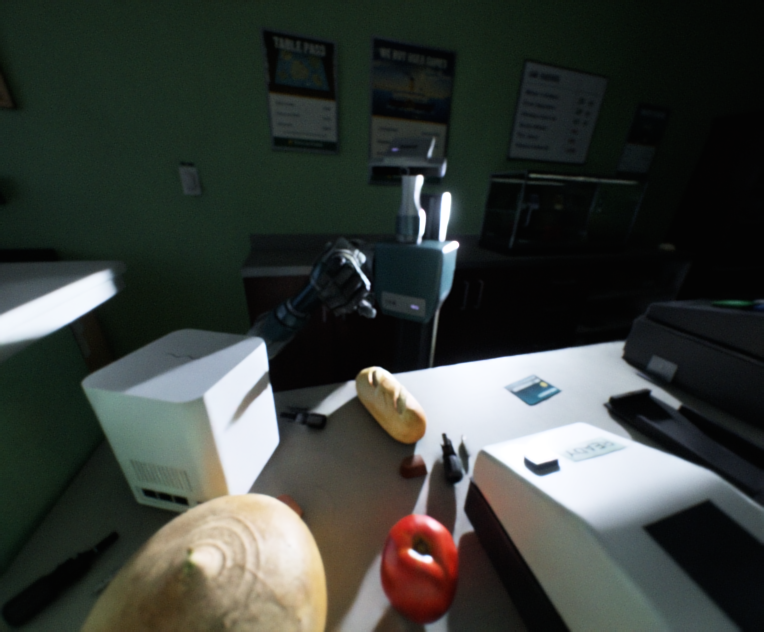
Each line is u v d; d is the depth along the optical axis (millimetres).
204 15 1127
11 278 281
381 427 397
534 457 219
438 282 740
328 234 1576
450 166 1642
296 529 198
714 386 463
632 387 506
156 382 233
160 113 1201
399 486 318
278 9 1181
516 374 529
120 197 1271
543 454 222
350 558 254
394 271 784
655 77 1796
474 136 1615
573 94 1673
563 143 1778
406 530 227
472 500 270
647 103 1852
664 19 1667
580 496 180
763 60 1982
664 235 2388
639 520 164
